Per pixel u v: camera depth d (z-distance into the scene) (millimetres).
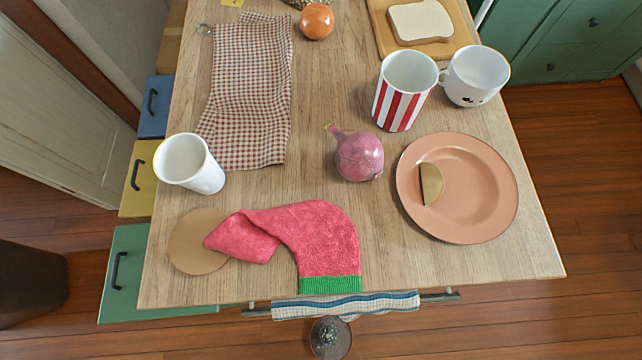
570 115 1602
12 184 1403
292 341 1162
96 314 1190
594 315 1217
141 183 884
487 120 496
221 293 384
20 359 1126
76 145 1111
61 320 1180
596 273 1279
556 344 1171
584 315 1213
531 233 421
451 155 462
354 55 548
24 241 1299
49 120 1003
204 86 515
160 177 354
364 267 400
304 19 525
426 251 409
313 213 408
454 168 454
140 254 804
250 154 460
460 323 1195
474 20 1177
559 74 1557
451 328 1188
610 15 1231
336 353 1055
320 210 412
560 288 1253
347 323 1088
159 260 400
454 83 461
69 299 1210
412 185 431
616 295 1245
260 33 564
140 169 902
